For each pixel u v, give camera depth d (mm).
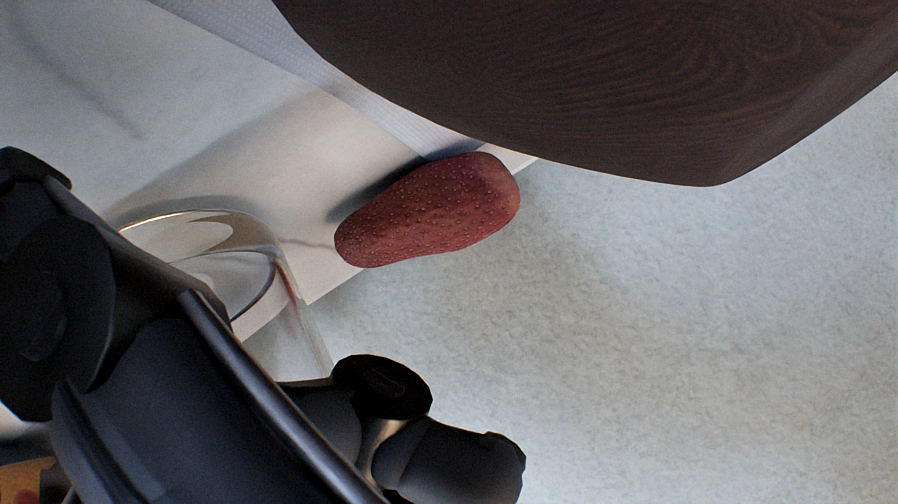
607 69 55
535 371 225
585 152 77
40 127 70
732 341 207
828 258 200
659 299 216
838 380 194
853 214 199
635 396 214
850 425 190
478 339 231
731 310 209
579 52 54
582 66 56
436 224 152
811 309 200
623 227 222
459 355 233
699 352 210
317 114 112
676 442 208
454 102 74
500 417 226
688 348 211
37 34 56
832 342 196
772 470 197
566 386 221
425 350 236
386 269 244
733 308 208
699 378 209
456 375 232
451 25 56
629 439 213
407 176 156
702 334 211
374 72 76
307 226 159
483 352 230
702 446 205
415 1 55
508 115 72
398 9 57
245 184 120
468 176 154
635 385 215
